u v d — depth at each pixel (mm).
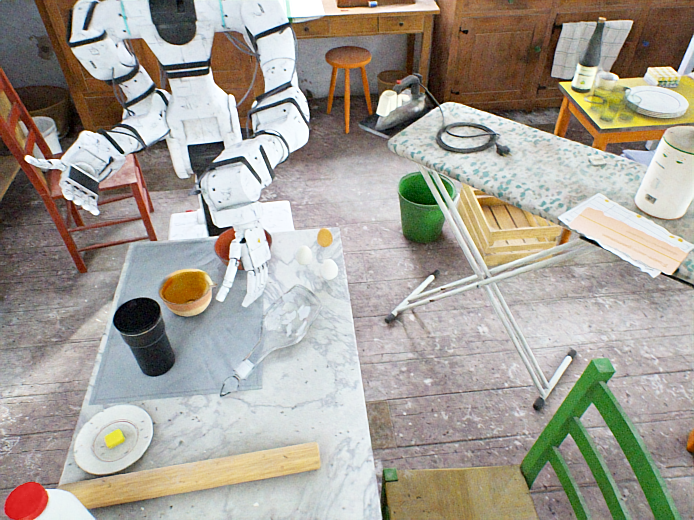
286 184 3045
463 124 1799
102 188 2271
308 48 3567
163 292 1222
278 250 1411
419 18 3037
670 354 2140
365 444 1005
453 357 2143
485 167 1617
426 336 2225
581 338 2205
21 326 2293
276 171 3145
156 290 1308
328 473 965
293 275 1341
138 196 2342
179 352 1168
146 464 982
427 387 2042
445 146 1699
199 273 1253
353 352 1163
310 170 3147
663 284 2425
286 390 1094
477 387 2038
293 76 1367
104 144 1319
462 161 1643
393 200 2919
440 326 2263
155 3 1313
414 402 1993
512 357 2139
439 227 2604
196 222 2199
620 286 2420
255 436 1020
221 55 3017
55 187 2276
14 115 2208
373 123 1877
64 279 2502
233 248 1040
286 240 1440
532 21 3149
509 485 1314
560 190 1524
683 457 1824
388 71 3547
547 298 2372
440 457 1836
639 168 1602
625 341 2189
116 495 902
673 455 1829
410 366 2114
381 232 2720
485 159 1649
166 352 1097
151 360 1077
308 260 1313
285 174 3120
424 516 1265
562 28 3197
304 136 1305
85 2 1360
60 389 2057
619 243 1351
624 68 3423
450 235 2696
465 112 1873
